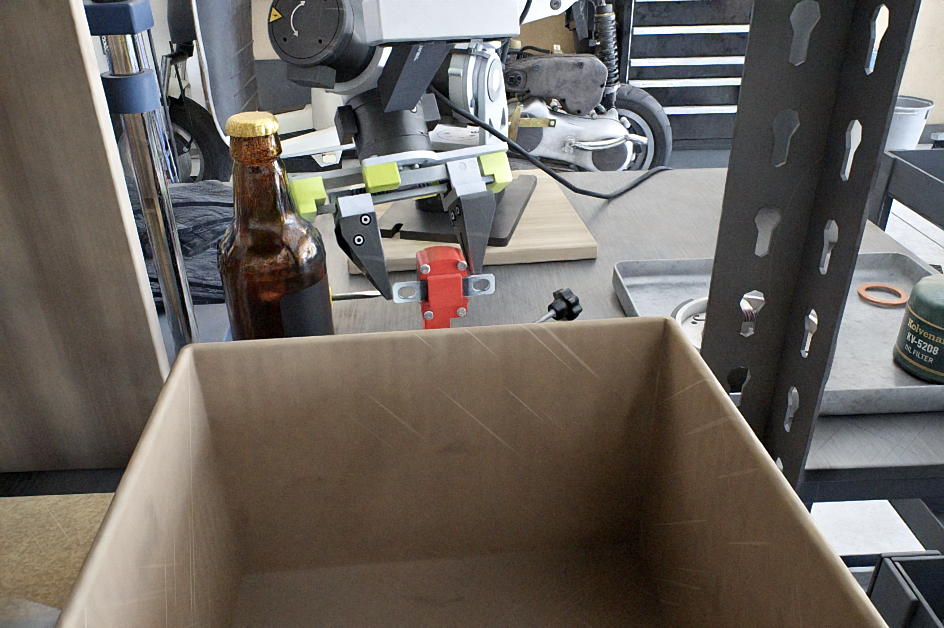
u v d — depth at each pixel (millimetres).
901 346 525
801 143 295
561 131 2347
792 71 282
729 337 336
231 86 2258
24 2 328
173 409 233
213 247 672
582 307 618
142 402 428
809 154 297
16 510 348
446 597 296
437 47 473
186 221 662
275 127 409
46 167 362
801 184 303
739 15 3147
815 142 295
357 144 548
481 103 686
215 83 2212
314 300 445
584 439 290
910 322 513
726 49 3210
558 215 756
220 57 2189
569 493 303
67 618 159
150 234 479
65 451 442
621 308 615
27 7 329
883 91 256
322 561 307
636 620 285
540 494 301
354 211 523
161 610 212
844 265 285
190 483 246
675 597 276
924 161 886
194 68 3593
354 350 262
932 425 475
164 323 579
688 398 251
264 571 307
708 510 239
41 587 308
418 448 285
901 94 3819
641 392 283
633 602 292
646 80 3244
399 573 307
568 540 315
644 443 294
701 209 806
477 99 686
